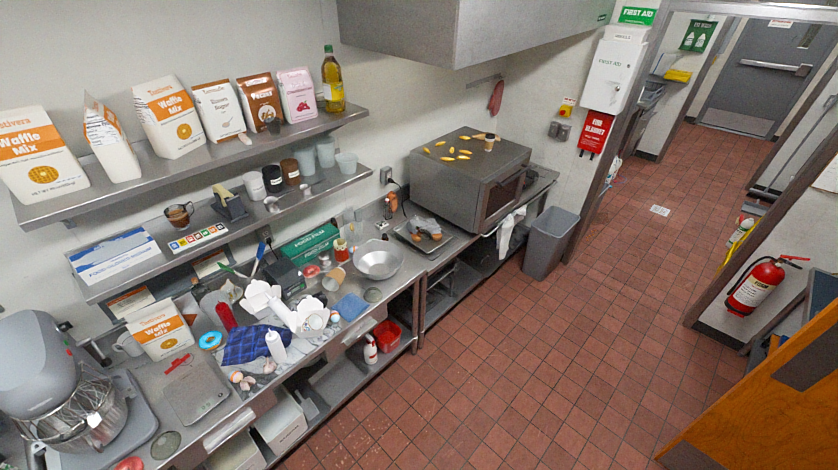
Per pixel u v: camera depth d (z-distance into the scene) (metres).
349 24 1.645
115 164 1.115
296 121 1.549
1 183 1.127
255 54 1.493
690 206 4.110
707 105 5.846
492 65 2.748
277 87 1.480
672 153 5.179
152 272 1.296
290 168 1.694
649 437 2.162
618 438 2.157
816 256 2.084
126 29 1.175
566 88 2.638
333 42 1.720
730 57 5.400
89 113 1.016
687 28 4.120
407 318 2.583
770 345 2.271
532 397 2.353
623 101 2.344
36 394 0.966
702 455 1.814
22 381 0.960
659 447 2.119
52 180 1.059
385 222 2.392
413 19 1.384
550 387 2.407
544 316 2.873
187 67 1.342
